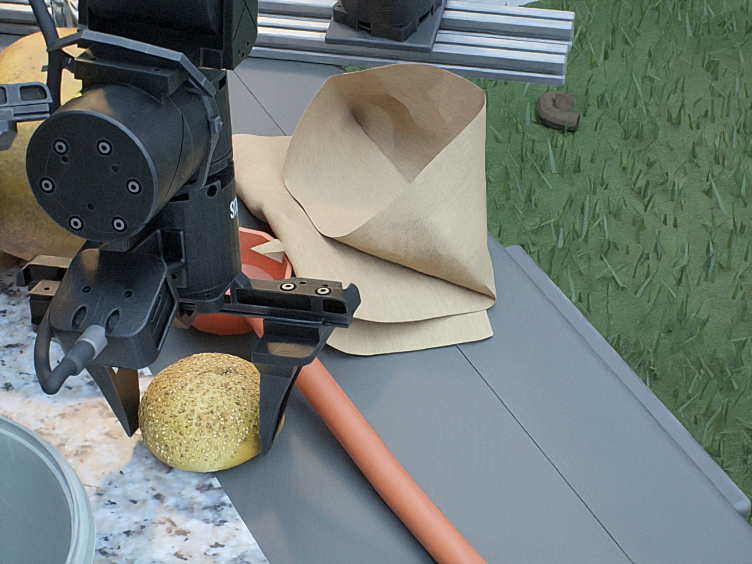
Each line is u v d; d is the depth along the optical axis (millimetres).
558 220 1973
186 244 864
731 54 2211
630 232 1970
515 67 1187
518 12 1216
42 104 822
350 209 1073
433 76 1079
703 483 934
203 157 835
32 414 976
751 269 1922
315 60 1209
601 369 996
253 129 1160
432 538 886
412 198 1005
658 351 1834
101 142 778
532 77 1185
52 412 976
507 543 906
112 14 825
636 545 903
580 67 2197
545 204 2008
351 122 1143
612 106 2137
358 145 1125
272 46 1213
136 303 810
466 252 1018
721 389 1789
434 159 1016
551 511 921
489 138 2097
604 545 904
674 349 1836
